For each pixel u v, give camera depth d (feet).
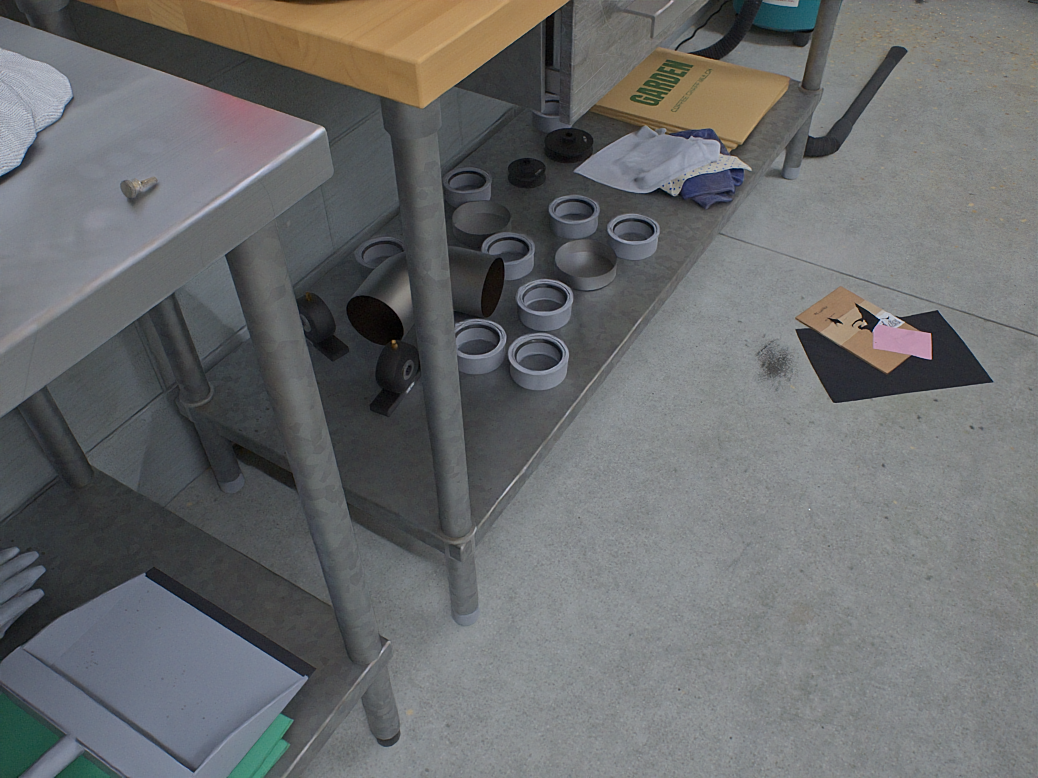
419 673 4.205
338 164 5.076
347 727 4.031
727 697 4.106
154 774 2.855
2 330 1.469
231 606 3.590
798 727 4.006
